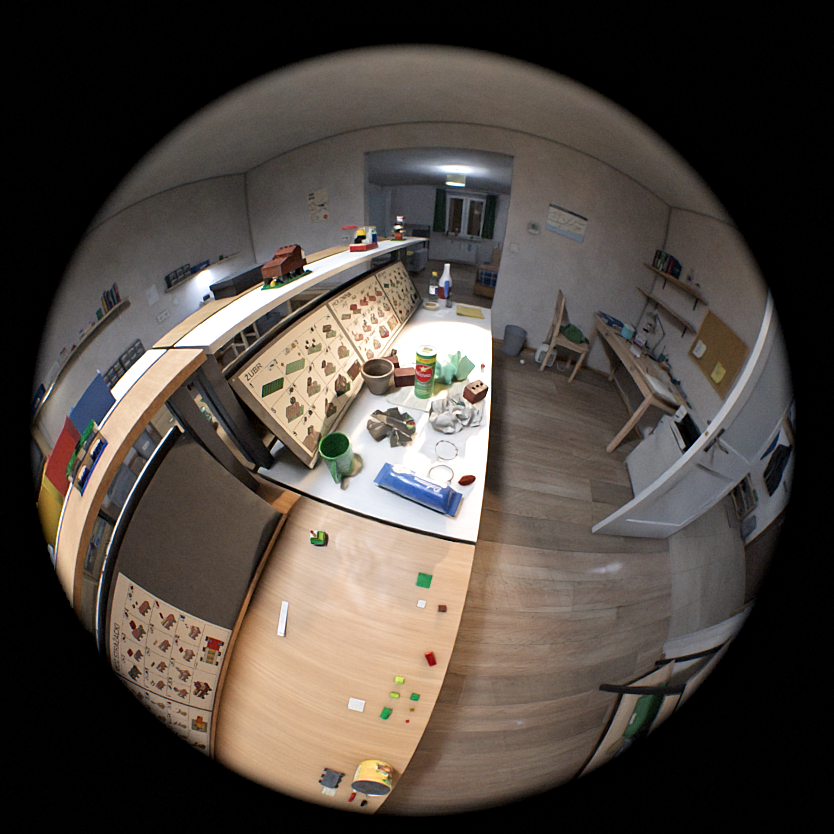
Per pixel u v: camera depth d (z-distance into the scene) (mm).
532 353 2521
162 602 184
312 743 136
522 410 1876
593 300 1833
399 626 383
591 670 565
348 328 818
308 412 638
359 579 448
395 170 2829
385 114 692
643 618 674
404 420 736
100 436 108
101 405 140
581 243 1447
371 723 212
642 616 688
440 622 390
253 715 150
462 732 448
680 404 967
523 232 1613
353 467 618
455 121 790
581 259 1573
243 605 349
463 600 422
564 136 504
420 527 535
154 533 229
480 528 1243
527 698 552
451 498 542
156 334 1350
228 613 313
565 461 1543
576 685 524
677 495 696
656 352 1460
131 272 676
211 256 1640
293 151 1109
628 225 1010
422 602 418
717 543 731
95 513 71
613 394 2151
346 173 1429
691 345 924
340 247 860
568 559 1079
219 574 334
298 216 1865
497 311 2360
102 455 109
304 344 638
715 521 908
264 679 244
